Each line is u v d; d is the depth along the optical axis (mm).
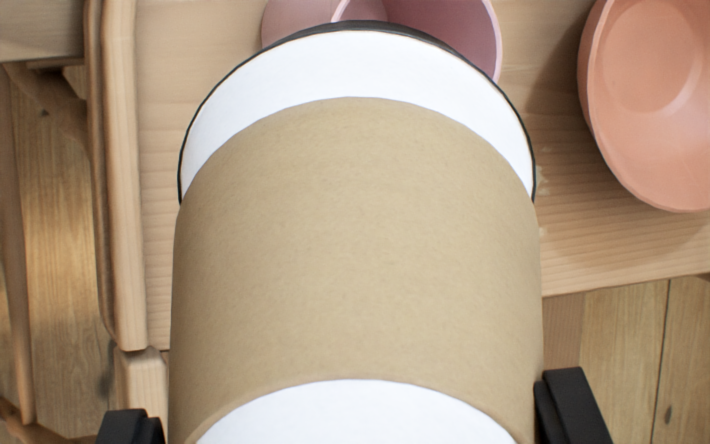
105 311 437
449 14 393
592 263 518
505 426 132
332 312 135
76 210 1210
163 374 436
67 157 1190
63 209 1204
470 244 151
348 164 157
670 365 1600
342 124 164
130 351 439
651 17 484
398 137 163
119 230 413
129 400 435
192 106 426
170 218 435
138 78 415
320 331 133
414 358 130
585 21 481
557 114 488
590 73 429
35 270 1210
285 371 129
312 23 364
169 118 424
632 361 1569
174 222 436
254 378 131
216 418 132
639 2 479
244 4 422
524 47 473
